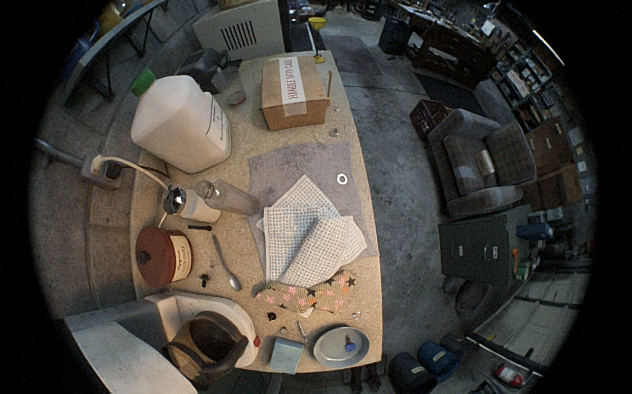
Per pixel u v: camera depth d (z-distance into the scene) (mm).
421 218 1223
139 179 267
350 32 1815
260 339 275
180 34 275
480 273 690
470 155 875
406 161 1321
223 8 237
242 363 226
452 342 831
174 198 199
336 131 362
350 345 268
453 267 982
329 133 364
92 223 127
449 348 806
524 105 1317
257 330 280
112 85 118
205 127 241
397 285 1122
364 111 1421
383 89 1496
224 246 315
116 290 152
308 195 330
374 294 296
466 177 857
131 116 218
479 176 855
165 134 189
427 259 1156
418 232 1201
